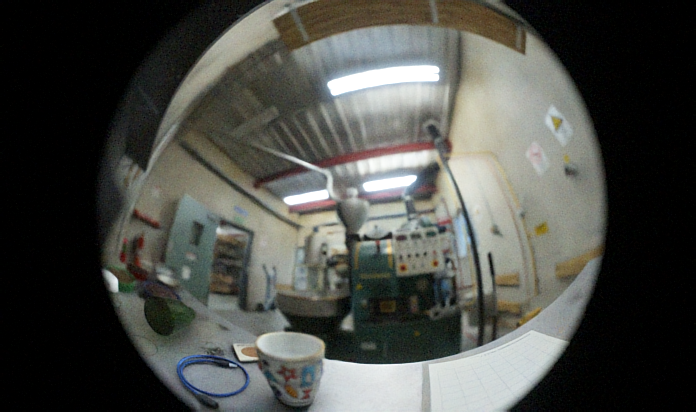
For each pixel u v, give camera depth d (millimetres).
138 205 722
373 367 164
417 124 2411
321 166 3227
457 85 1561
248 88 1726
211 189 2351
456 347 744
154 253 944
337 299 1333
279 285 3941
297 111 2231
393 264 1282
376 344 977
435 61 1285
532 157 705
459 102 1736
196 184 1983
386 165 3571
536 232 748
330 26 423
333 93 1744
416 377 114
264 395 63
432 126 2339
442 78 1540
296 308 1186
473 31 257
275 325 2128
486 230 1775
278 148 2931
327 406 68
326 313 1209
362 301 1203
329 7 301
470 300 1545
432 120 2313
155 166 1036
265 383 89
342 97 2029
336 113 2284
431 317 903
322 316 1182
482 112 1293
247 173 3438
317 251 2701
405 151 2828
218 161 2523
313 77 1676
